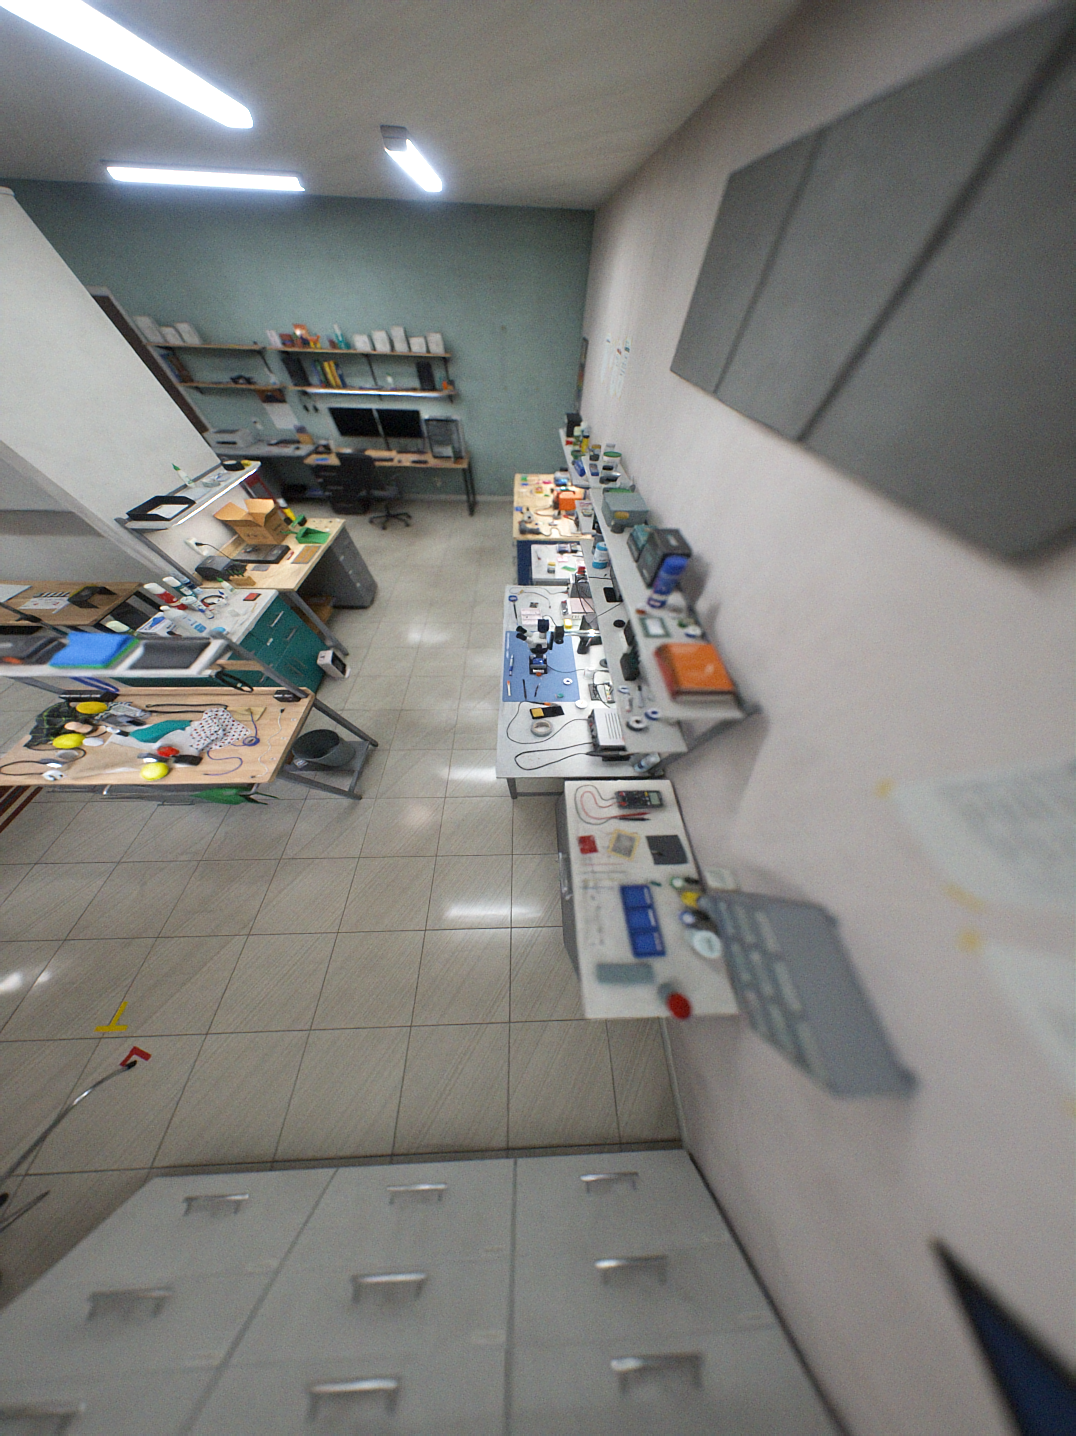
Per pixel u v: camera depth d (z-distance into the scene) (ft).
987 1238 1.471
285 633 7.417
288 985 5.127
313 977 5.194
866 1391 1.999
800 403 2.264
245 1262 3.044
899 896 1.809
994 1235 1.449
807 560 2.383
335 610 10.908
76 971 5.158
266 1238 3.230
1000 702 1.422
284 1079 4.528
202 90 3.524
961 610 1.547
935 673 1.646
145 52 2.990
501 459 14.912
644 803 4.166
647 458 5.423
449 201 8.856
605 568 6.001
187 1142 4.179
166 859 6.172
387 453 14.018
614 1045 4.822
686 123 4.088
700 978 3.204
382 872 6.140
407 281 10.203
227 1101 4.394
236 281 10.147
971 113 1.397
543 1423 2.163
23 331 4.701
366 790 7.112
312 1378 2.366
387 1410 2.215
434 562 12.943
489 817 6.827
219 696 5.235
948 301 1.476
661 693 2.854
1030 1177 1.344
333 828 6.605
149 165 6.774
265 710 5.093
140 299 10.443
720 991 3.149
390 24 2.779
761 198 2.621
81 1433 2.157
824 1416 2.170
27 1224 3.791
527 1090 4.531
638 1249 3.087
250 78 3.646
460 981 5.214
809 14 2.342
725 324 3.093
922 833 1.701
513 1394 2.280
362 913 5.735
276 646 7.145
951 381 1.467
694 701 2.804
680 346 3.973
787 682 2.569
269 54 3.231
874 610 1.930
